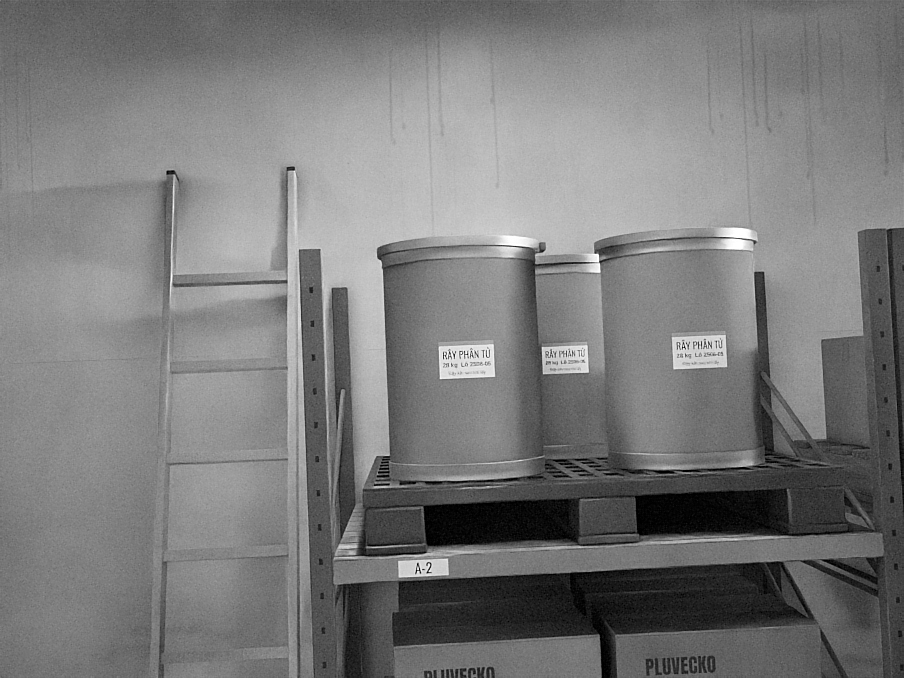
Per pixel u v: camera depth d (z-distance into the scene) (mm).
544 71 3487
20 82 3407
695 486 2389
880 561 2403
